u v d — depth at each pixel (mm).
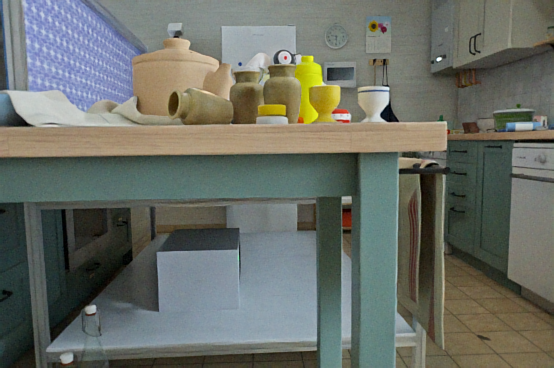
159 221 4204
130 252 3115
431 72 4066
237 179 656
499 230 2483
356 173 663
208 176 653
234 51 3426
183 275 1639
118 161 646
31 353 1809
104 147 574
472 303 2290
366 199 646
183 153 580
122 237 2931
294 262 2303
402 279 911
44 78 1489
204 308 1658
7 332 1588
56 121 592
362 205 647
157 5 3992
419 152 3692
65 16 1675
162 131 575
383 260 657
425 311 843
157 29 4014
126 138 574
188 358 1749
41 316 1353
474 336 1907
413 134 588
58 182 646
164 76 832
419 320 865
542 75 2932
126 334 1460
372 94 647
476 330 1966
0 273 1540
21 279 1685
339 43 4069
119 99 2362
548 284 2031
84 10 1875
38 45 1451
